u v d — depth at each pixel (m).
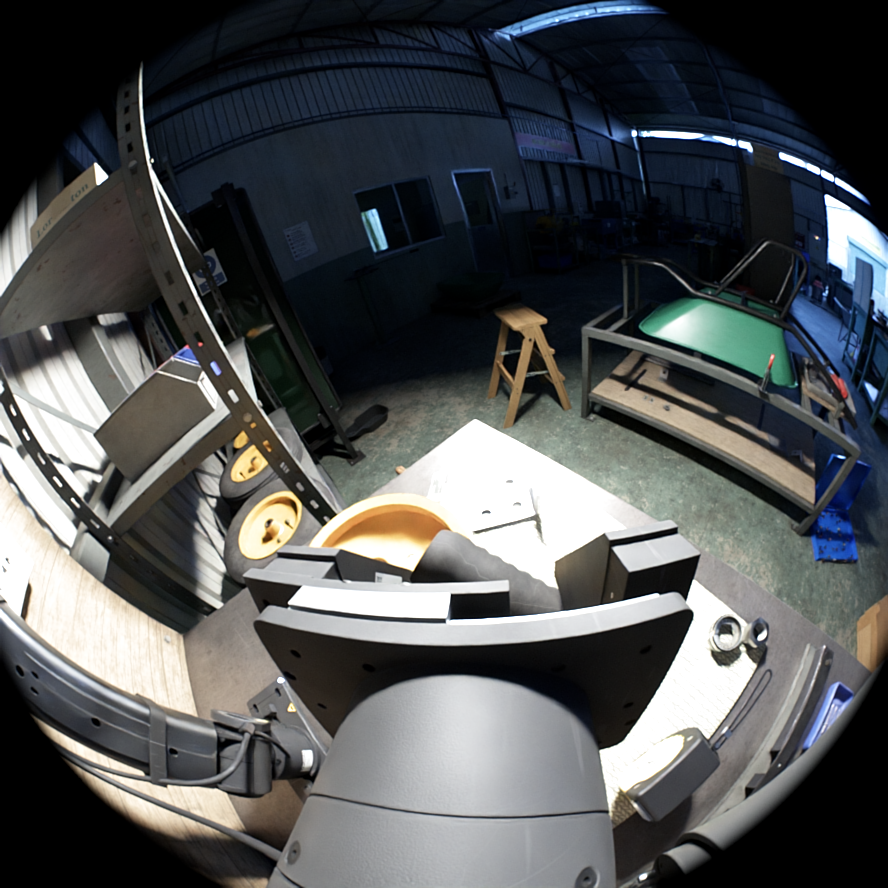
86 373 0.422
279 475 0.457
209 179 1.564
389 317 3.736
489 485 0.418
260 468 1.001
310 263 2.803
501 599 0.063
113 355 0.499
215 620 0.339
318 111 1.784
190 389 0.386
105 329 0.571
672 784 0.062
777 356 0.634
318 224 2.616
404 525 0.391
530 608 0.134
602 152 4.550
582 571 0.103
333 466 1.970
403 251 3.396
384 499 0.397
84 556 0.199
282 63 0.962
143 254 0.363
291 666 0.058
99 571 0.219
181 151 1.140
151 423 0.353
